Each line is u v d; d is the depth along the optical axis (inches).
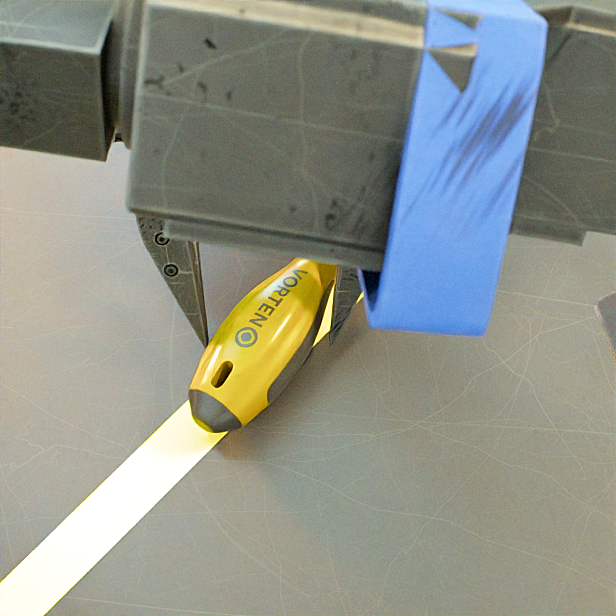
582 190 6.33
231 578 15.52
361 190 5.42
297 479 16.35
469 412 16.75
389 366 17.35
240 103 5.19
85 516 16.26
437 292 5.53
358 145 5.29
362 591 15.25
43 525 16.23
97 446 16.95
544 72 5.95
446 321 5.61
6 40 5.79
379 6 4.99
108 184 20.10
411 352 17.46
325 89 5.14
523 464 16.16
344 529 15.82
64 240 19.42
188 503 16.26
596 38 5.83
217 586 15.47
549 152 6.21
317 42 5.01
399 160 5.32
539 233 6.52
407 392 17.05
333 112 5.20
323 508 16.04
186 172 5.40
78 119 6.34
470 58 5.03
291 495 16.21
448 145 5.22
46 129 6.46
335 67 5.08
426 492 16.05
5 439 17.15
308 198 5.45
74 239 19.41
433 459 16.35
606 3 6.00
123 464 16.72
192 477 16.51
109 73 6.17
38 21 5.90
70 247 19.31
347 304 16.45
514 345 17.37
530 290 17.95
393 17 5.01
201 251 19.00
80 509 16.33
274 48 5.04
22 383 17.74
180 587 15.50
